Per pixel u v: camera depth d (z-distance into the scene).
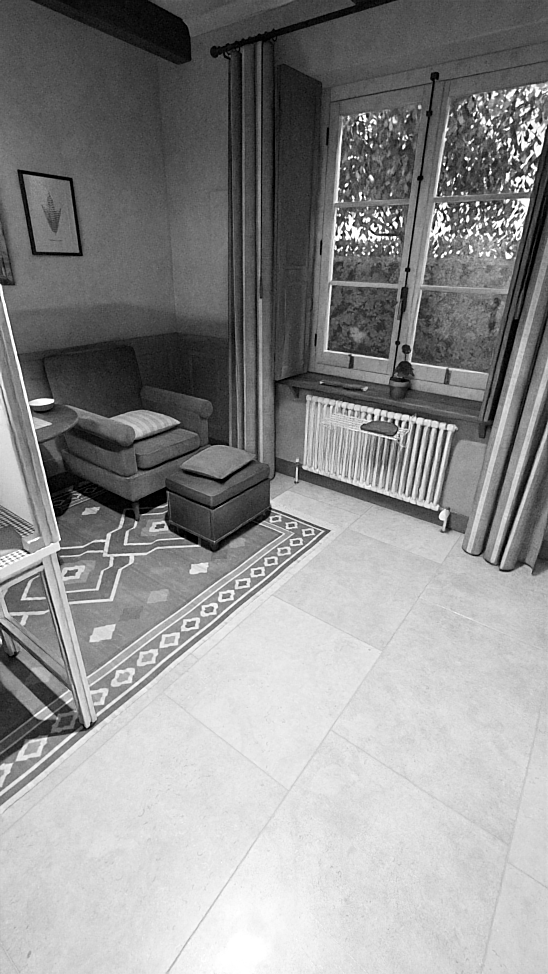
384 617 2.144
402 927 1.146
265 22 2.469
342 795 1.426
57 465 3.183
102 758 1.516
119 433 2.518
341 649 1.962
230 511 2.544
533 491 2.244
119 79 2.788
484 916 1.168
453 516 2.821
